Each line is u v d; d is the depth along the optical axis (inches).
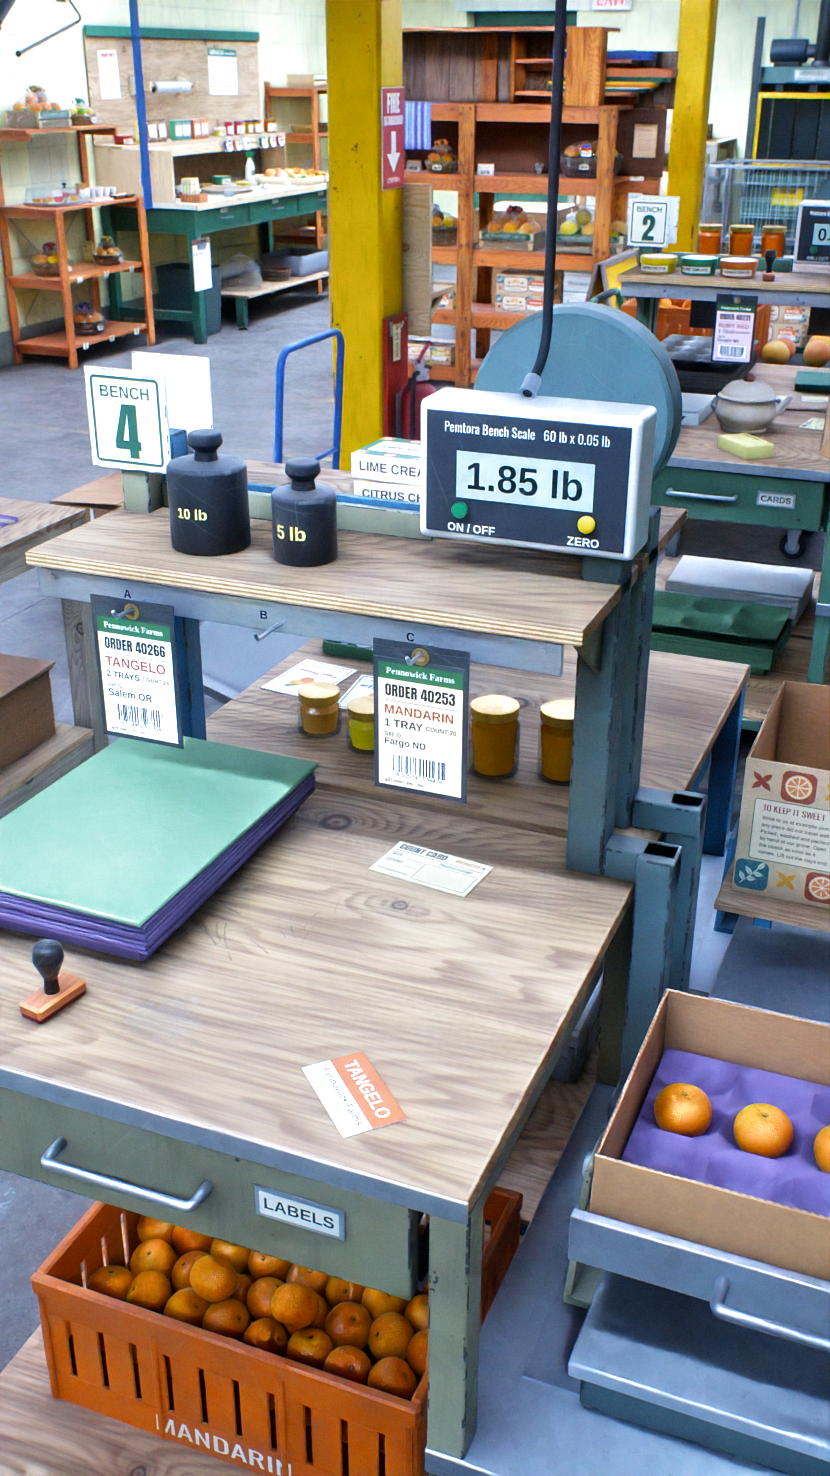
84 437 284.22
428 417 59.15
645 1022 67.68
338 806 71.94
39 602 197.77
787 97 436.39
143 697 63.16
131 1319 65.57
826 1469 51.54
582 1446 53.50
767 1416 51.73
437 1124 50.45
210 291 385.67
